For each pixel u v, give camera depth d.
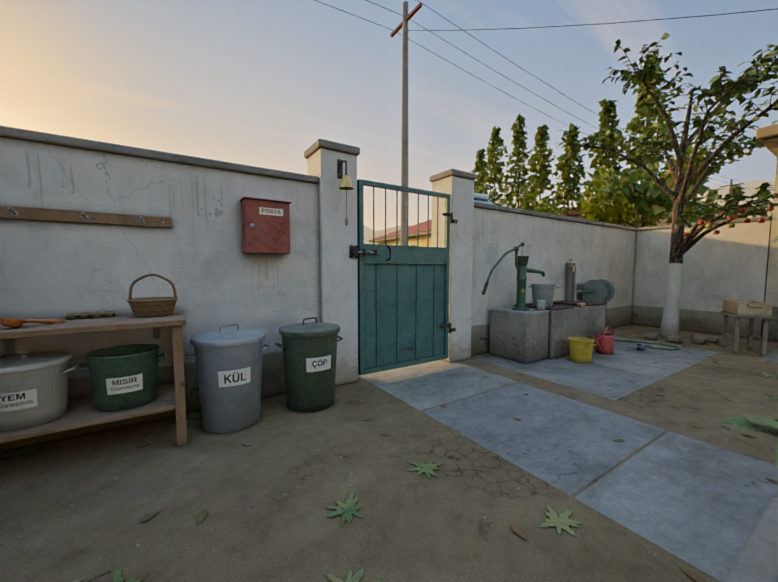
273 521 1.219
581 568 1.030
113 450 1.693
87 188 1.800
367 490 1.391
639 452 1.682
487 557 1.068
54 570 1.020
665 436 1.844
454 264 3.249
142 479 1.461
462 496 1.355
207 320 2.154
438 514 1.256
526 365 3.201
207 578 0.994
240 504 1.307
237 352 1.846
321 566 1.035
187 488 1.401
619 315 5.366
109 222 1.842
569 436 1.842
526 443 1.767
